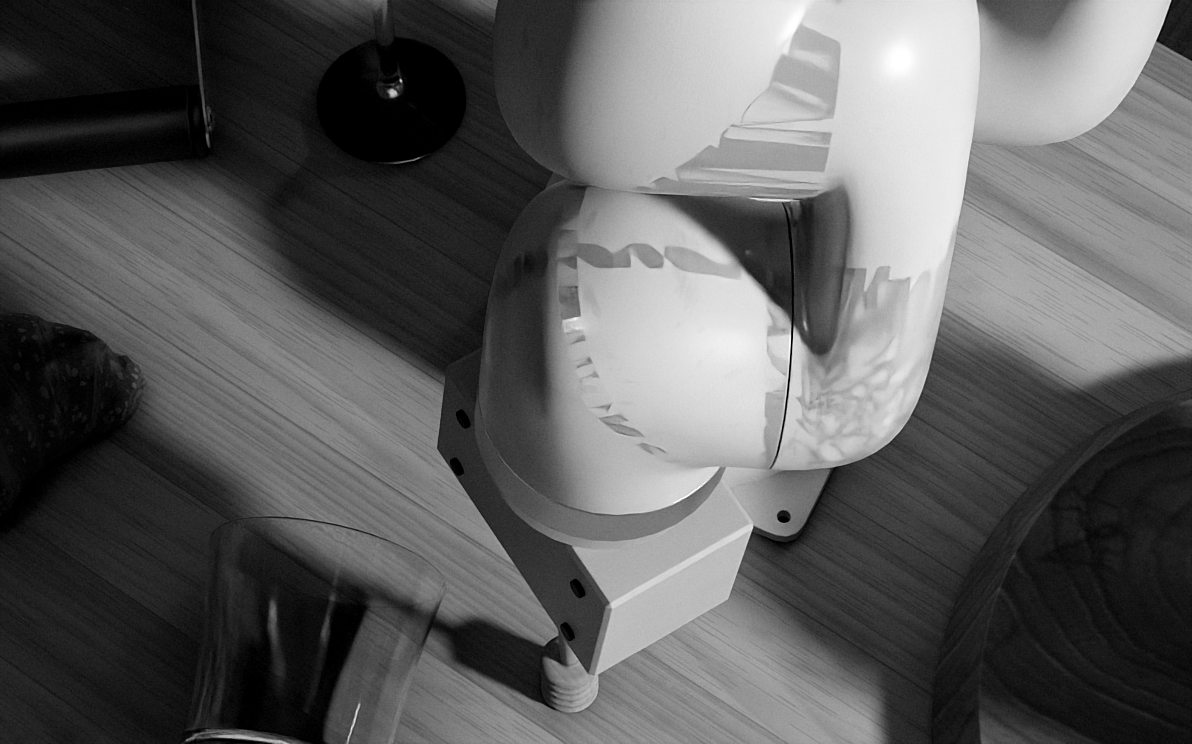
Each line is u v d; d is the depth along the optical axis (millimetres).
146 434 1202
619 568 967
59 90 1274
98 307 1227
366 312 1226
